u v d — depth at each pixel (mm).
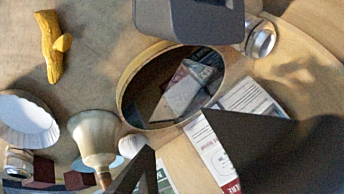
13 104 62
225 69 150
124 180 58
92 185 231
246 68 222
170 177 305
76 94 106
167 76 117
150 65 98
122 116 132
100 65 98
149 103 136
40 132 107
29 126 90
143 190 67
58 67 68
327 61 58
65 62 77
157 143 313
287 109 195
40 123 99
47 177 128
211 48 112
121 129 191
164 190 297
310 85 104
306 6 55
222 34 52
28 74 61
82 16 59
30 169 91
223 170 224
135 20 64
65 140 145
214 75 150
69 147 161
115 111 153
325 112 89
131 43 97
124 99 114
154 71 105
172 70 114
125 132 203
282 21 96
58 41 51
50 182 128
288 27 90
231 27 53
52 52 55
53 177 141
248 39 99
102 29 75
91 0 54
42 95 82
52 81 71
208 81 155
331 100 71
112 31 81
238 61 190
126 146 184
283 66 143
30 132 96
